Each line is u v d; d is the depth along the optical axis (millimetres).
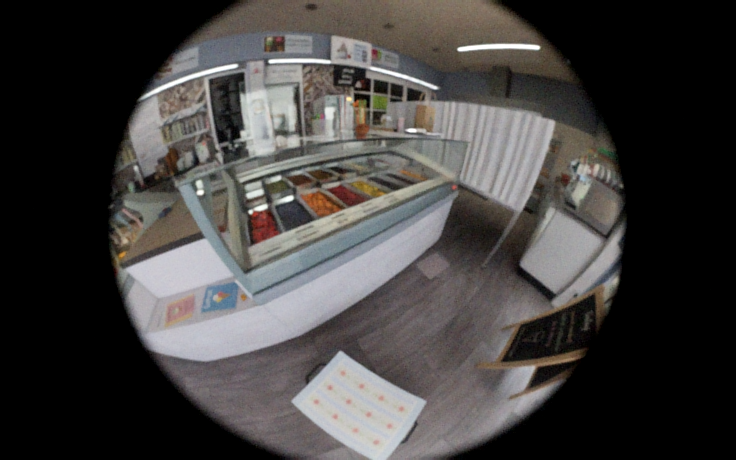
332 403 425
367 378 545
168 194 583
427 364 742
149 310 276
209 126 1851
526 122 678
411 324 1006
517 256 1507
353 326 997
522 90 1905
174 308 372
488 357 693
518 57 1227
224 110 1907
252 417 337
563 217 789
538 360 316
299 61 1998
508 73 1798
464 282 1292
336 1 850
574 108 1095
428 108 1037
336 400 440
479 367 628
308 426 385
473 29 1056
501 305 1029
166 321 302
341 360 621
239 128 2099
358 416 377
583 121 1041
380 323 1021
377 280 1123
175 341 316
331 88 2782
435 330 948
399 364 761
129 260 219
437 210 1231
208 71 1178
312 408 389
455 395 528
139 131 880
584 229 613
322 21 1284
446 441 274
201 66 1001
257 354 712
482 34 1090
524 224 2114
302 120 2901
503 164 955
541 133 617
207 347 457
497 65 1858
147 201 404
